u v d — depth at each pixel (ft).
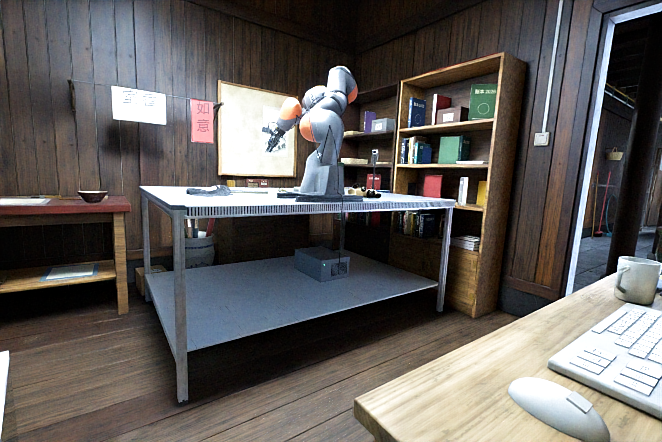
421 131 9.165
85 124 8.059
